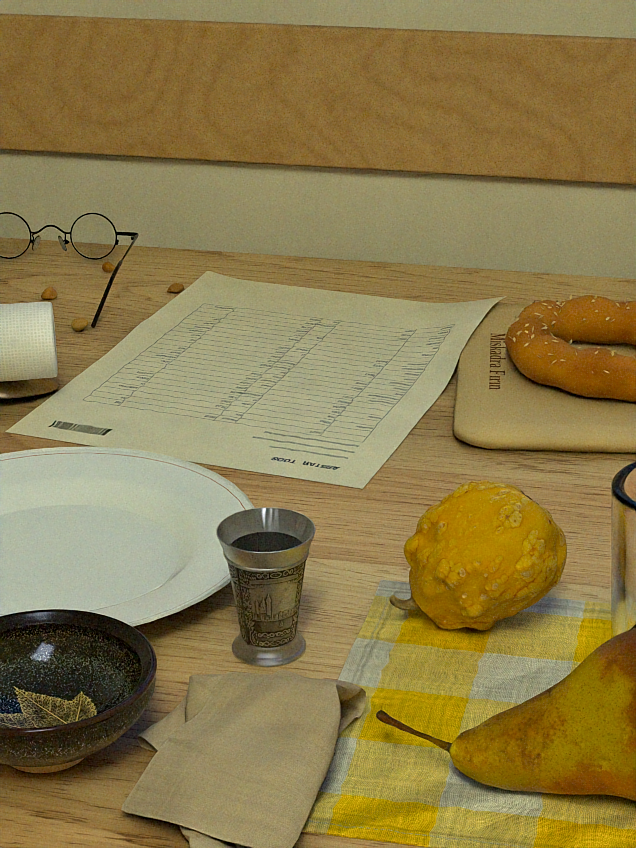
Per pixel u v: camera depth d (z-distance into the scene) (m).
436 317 1.226
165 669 0.841
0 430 1.079
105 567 0.918
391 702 0.811
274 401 1.111
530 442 1.039
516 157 1.302
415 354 1.174
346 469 1.026
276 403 1.108
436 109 1.301
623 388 1.061
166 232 1.396
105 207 1.399
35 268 1.332
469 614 0.838
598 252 1.326
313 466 1.029
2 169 1.406
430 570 0.839
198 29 1.317
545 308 1.134
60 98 1.362
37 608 0.882
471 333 1.171
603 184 1.306
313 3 1.301
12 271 1.327
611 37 1.260
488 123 1.297
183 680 0.832
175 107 1.344
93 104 1.358
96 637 0.806
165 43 1.327
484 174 1.313
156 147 1.360
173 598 0.864
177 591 0.871
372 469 1.025
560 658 0.844
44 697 0.797
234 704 0.771
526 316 1.129
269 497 0.997
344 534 0.957
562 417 1.057
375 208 1.351
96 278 1.311
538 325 1.109
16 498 0.976
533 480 1.012
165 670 0.840
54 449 1.008
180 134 1.352
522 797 0.747
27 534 0.950
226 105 1.335
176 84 1.337
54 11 1.347
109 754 0.780
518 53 1.273
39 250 1.368
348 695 0.777
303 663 0.844
